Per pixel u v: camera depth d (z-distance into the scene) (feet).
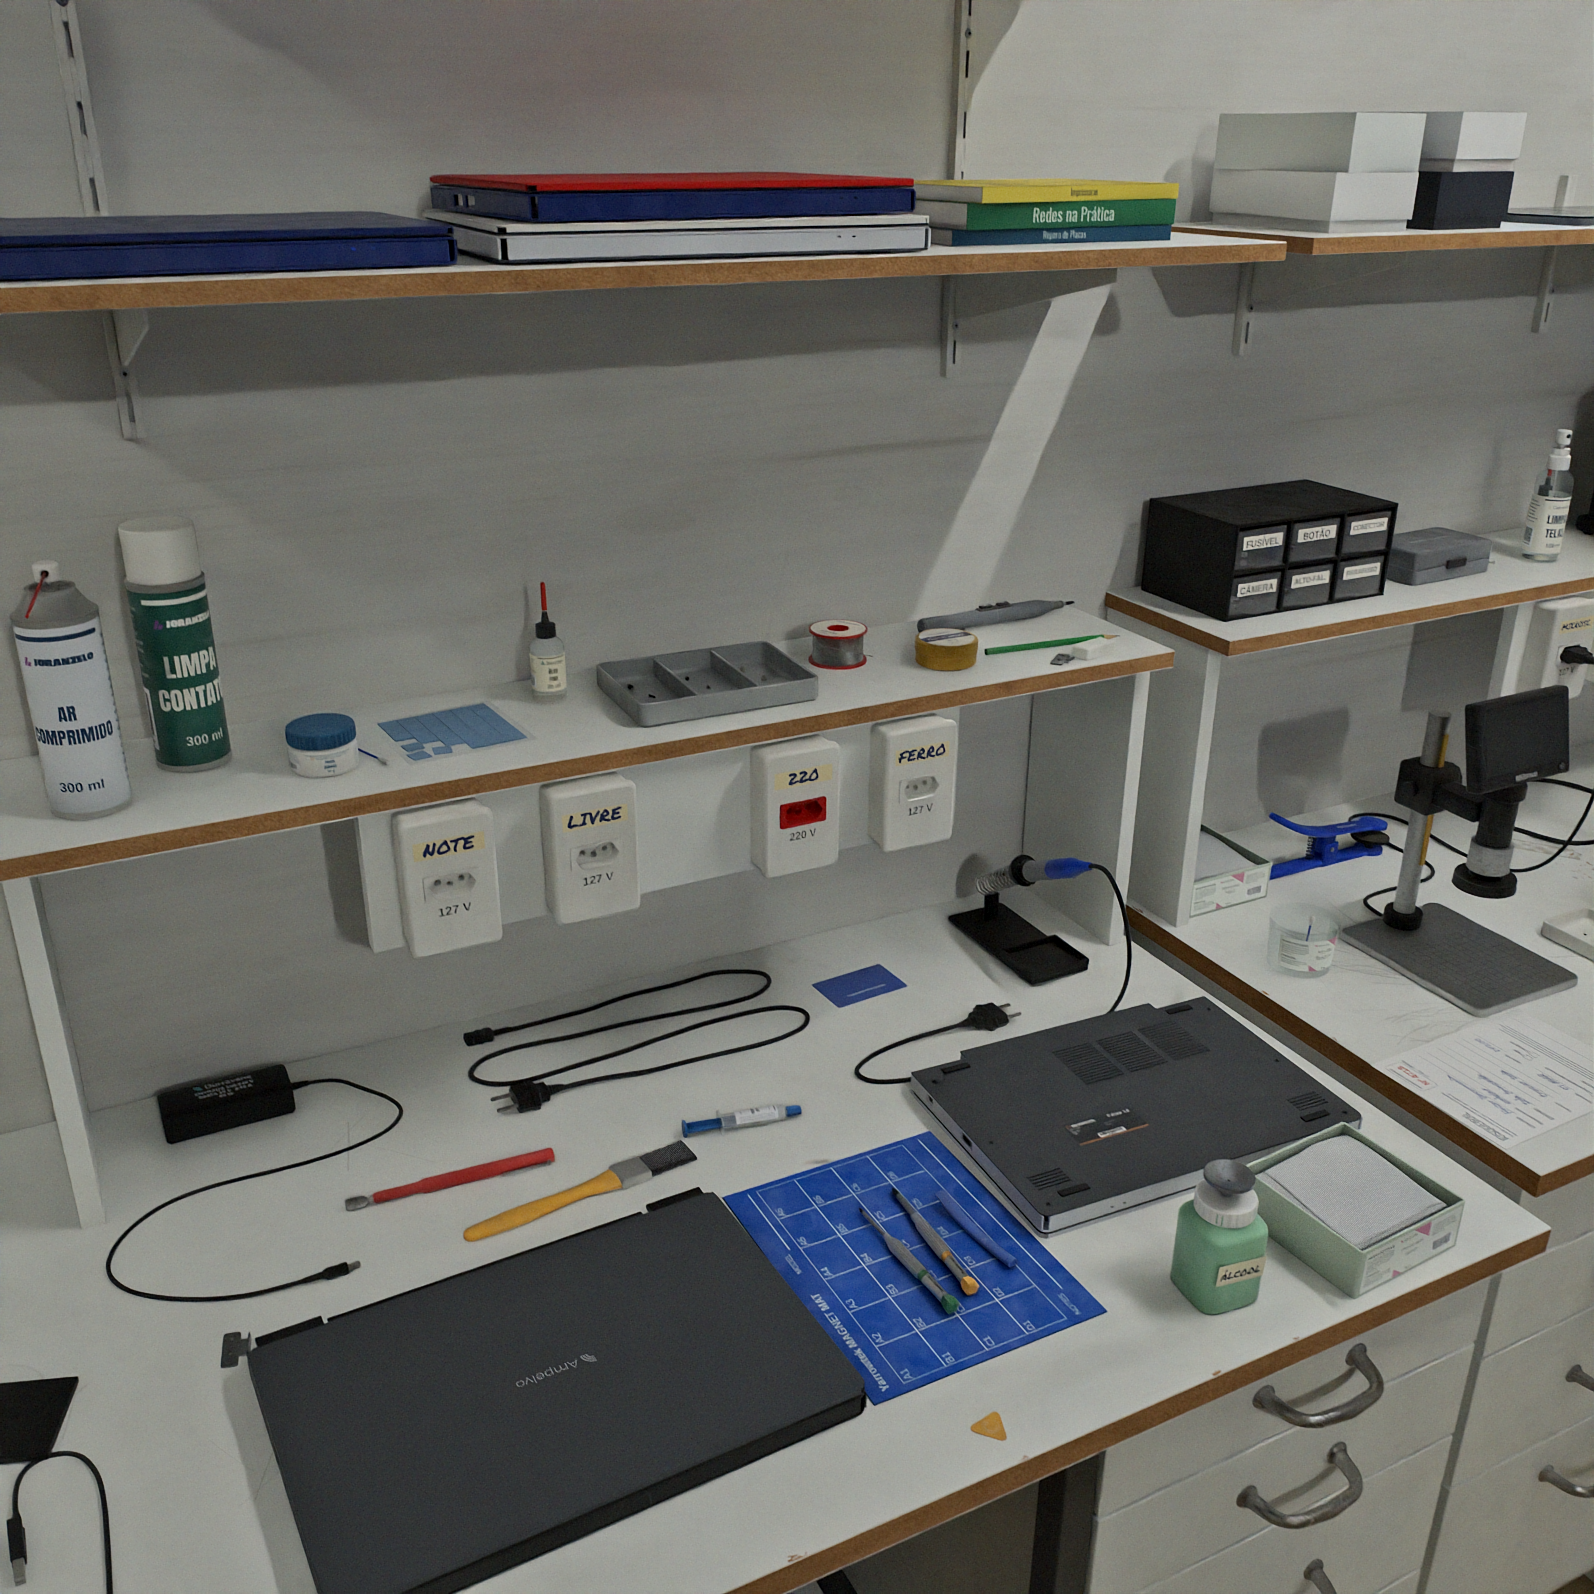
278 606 4.175
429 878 3.876
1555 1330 4.772
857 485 4.876
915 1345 3.599
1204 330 5.291
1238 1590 4.108
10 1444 3.293
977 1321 3.673
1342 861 6.007
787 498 4.777
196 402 3.895
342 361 4.022
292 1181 4.157
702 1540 3.105
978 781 5.557
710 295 4.422
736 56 4.209
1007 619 5.119
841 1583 5.193
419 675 4.432
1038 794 5.599
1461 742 6.769
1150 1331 3.653
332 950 4.619
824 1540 3.107
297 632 4.224
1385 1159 4.066
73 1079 3.813
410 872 3.848
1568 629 5.657
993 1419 3.398
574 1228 3.985
